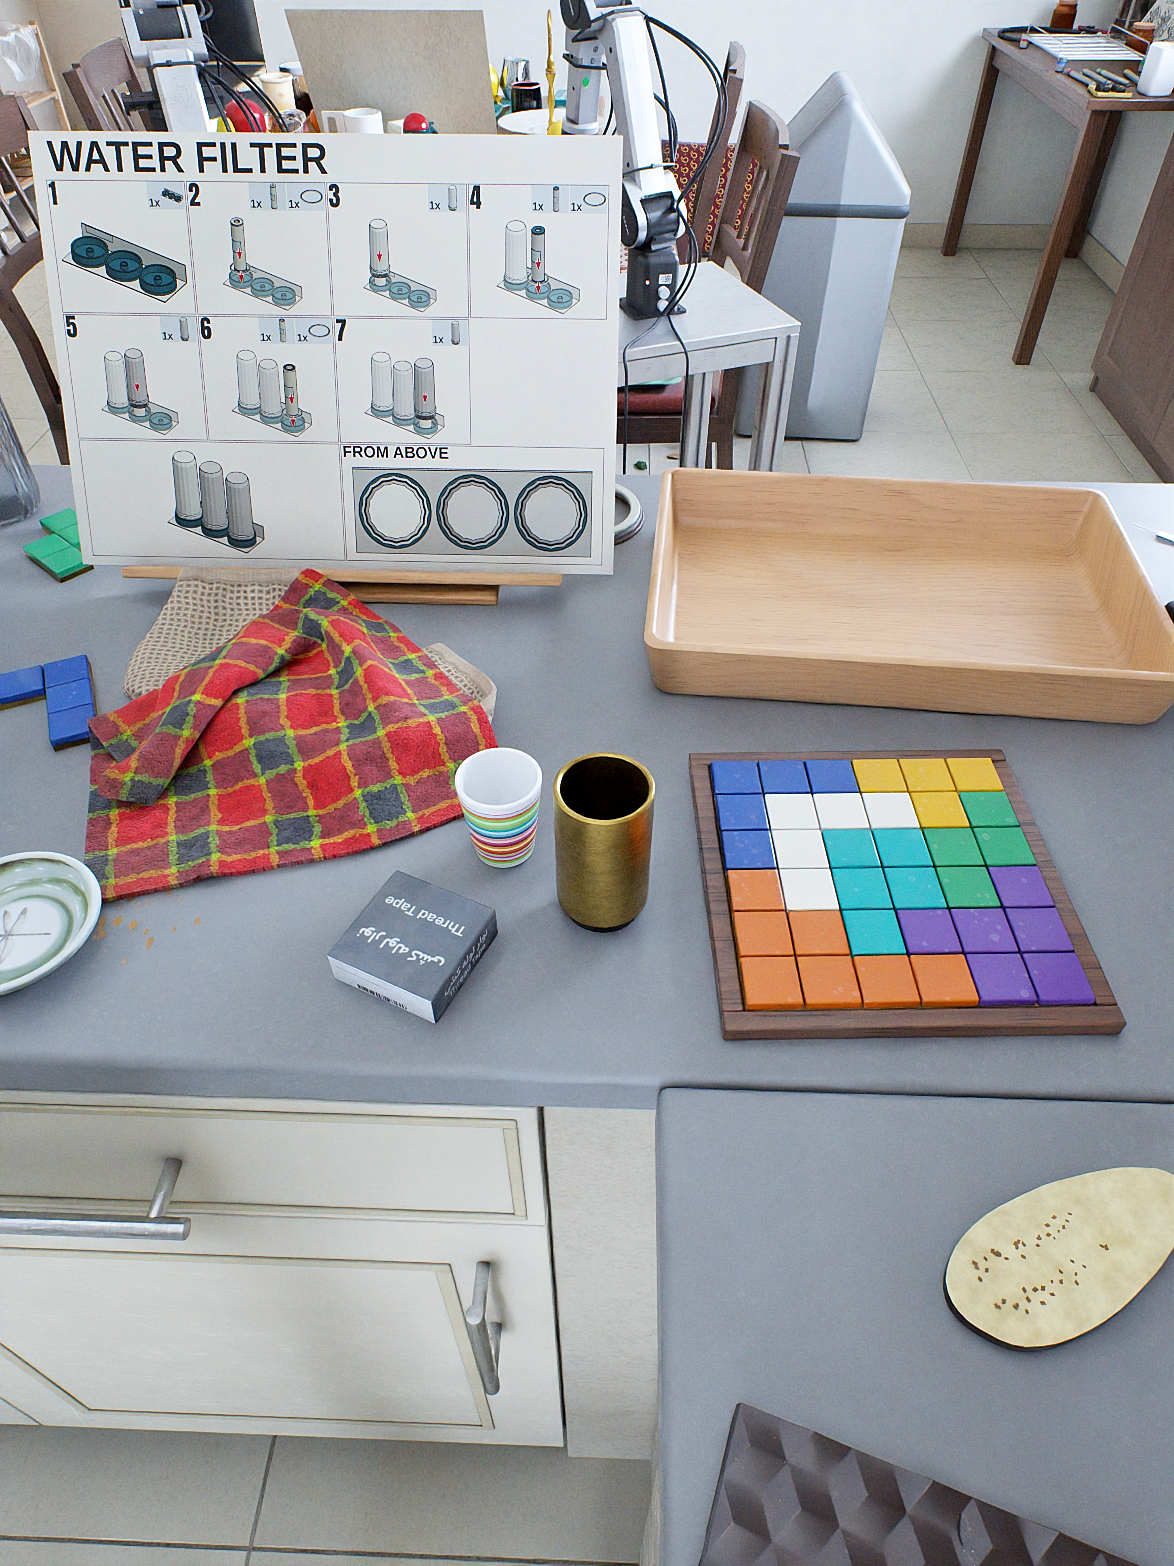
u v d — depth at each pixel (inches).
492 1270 27.07
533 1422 38.54
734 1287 16.61
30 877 22.23
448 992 20.18
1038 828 23.99
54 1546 42.42
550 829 23.97
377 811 23.70
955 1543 13.97
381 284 28.38
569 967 21.15
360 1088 19.91
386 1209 24.31
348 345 28.87
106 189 27.90
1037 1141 18.41
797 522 33.22
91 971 21.08
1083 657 28.37
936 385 125.88
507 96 107.52
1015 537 32.70
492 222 27.84
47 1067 19.75
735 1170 18.02
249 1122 21.31
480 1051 19.73
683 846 23.58
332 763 24.26
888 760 24.83
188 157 27.60
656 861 23.25
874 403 122.18
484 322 28.58
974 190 158.59
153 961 21.26
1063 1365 15.78
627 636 29.47
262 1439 45.18
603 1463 44.52
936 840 22.93
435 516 30.19
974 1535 14.01
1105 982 20.37
